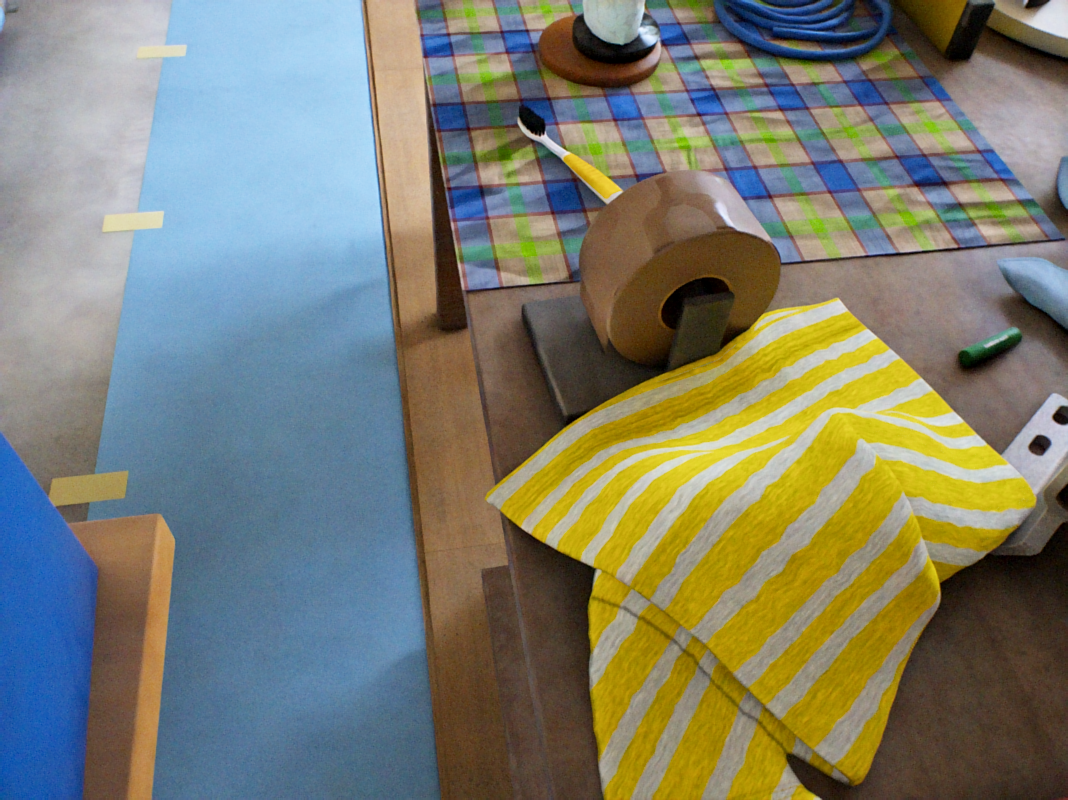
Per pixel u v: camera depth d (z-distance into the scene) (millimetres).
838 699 378
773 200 623
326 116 1952
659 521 387
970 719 397
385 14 2226
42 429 1395
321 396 1458
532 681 403
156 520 283
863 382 511
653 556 381
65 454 1367
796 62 740
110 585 268
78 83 1993
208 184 1787
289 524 1305
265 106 1966
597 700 386
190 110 1944
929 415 495
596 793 370
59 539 241
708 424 484
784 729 386
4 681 195
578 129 666
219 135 1891
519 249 579
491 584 993
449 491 1345
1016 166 664
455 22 756
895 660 387
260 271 1637
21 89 1968
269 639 1193
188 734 1110
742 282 464
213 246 1673
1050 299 557
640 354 488
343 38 2159
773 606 378
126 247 1664
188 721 1120
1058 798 368
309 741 1112
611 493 420
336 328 1555
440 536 1296
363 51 2126
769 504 381
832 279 576
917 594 385
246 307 1578
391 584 1252
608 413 478
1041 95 727
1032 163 667
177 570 1251
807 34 758
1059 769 385
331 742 1112
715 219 436
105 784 233
